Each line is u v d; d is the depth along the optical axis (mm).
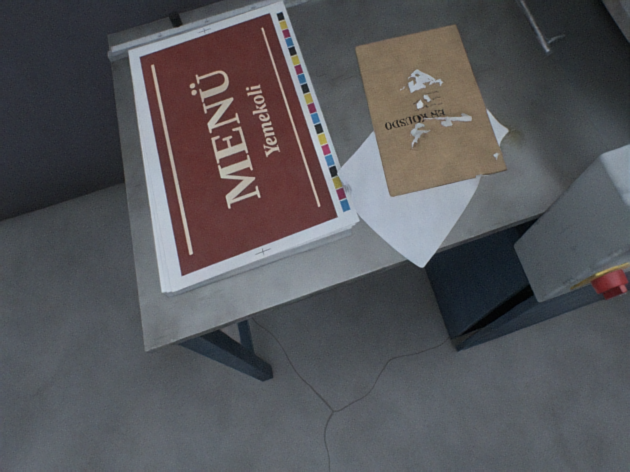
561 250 680
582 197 600
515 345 1468
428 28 844
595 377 1422
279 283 692
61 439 1453
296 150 734
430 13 856
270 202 704
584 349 1452
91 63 1251
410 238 704
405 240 703
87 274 1640
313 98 767
